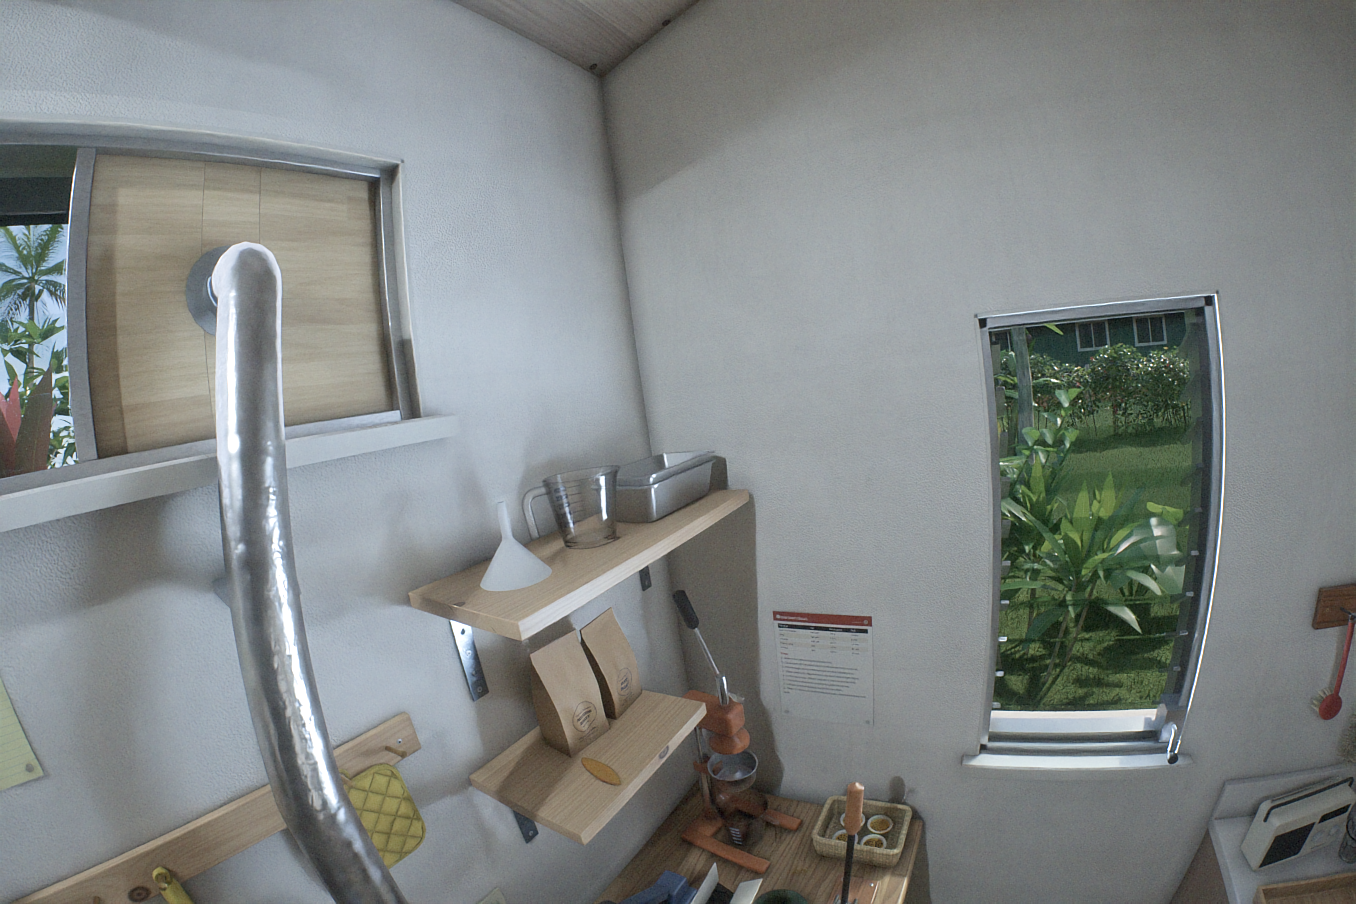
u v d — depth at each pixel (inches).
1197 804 24.23
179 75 14.16
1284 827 15.42
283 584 15.07
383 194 26.13
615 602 40.53
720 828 41.21
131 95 12.40
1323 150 15.27
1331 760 17.17
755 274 38.95
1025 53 25.57
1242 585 22.96
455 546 28.49
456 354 29.49
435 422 26.55
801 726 42.89
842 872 33.42
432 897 22.28
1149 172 23.21
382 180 26.00
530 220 35.14
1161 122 21.87
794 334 38.19
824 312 36.74
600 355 41.26
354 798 19.47
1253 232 19.94
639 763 27.28
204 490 16.88
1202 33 18.21
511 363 33.25
